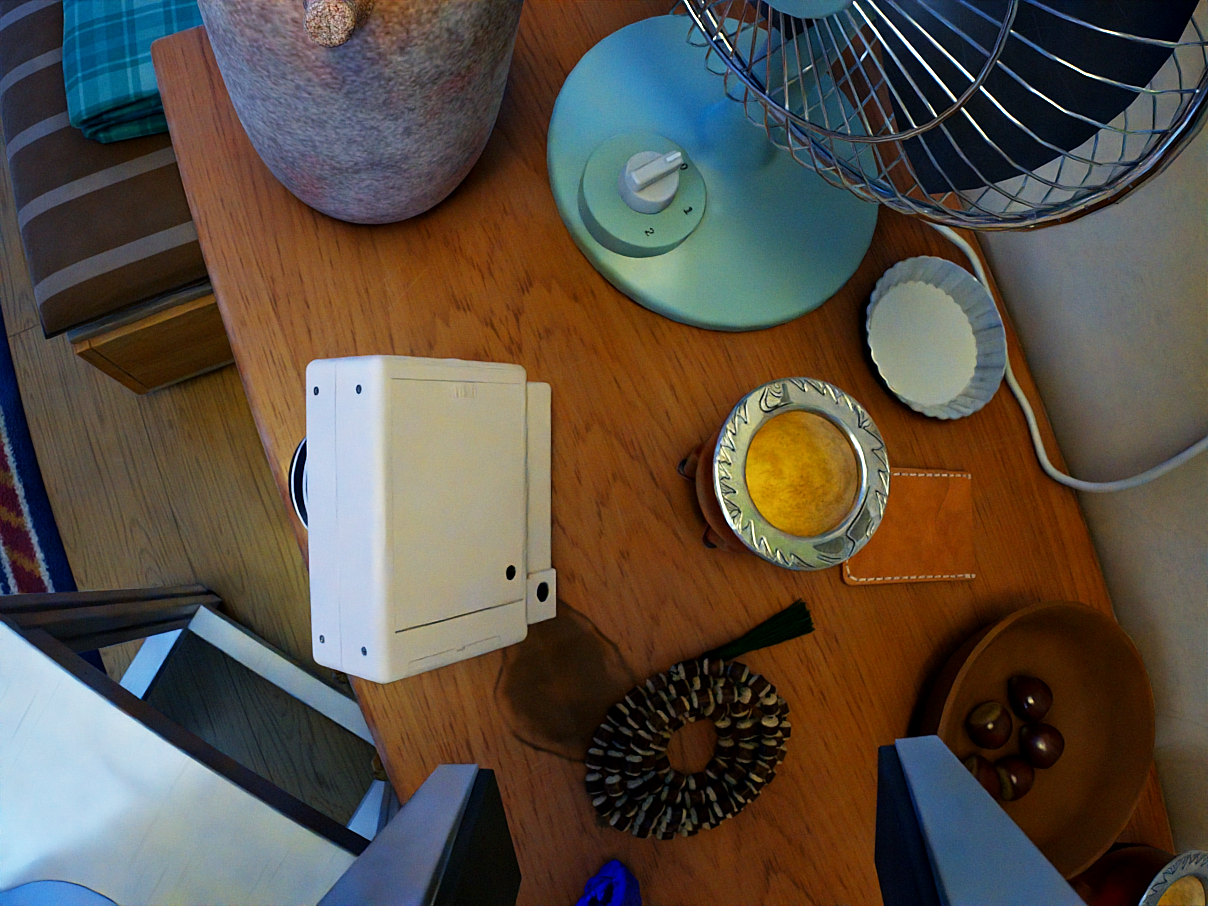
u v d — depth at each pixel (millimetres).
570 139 471
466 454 362
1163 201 400
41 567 1106
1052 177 469
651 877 444
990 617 509
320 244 449
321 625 346
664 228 454
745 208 469
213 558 1170
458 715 434
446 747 430
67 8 746
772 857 459
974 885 68
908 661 493
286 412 435
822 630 483
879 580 490
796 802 467
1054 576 524
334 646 342
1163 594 492
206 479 1181
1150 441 467
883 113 258
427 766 427
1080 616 460
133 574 1141
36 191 789
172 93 441
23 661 501
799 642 479
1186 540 461
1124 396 476
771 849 460
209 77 447
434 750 429
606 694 451
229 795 521
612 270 468
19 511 1107
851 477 403
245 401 1208
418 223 463
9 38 800
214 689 1146
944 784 83
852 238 498
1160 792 526
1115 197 235
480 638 372
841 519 391
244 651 1032
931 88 266
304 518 387
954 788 82
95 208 800
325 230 451
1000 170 265
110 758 507
